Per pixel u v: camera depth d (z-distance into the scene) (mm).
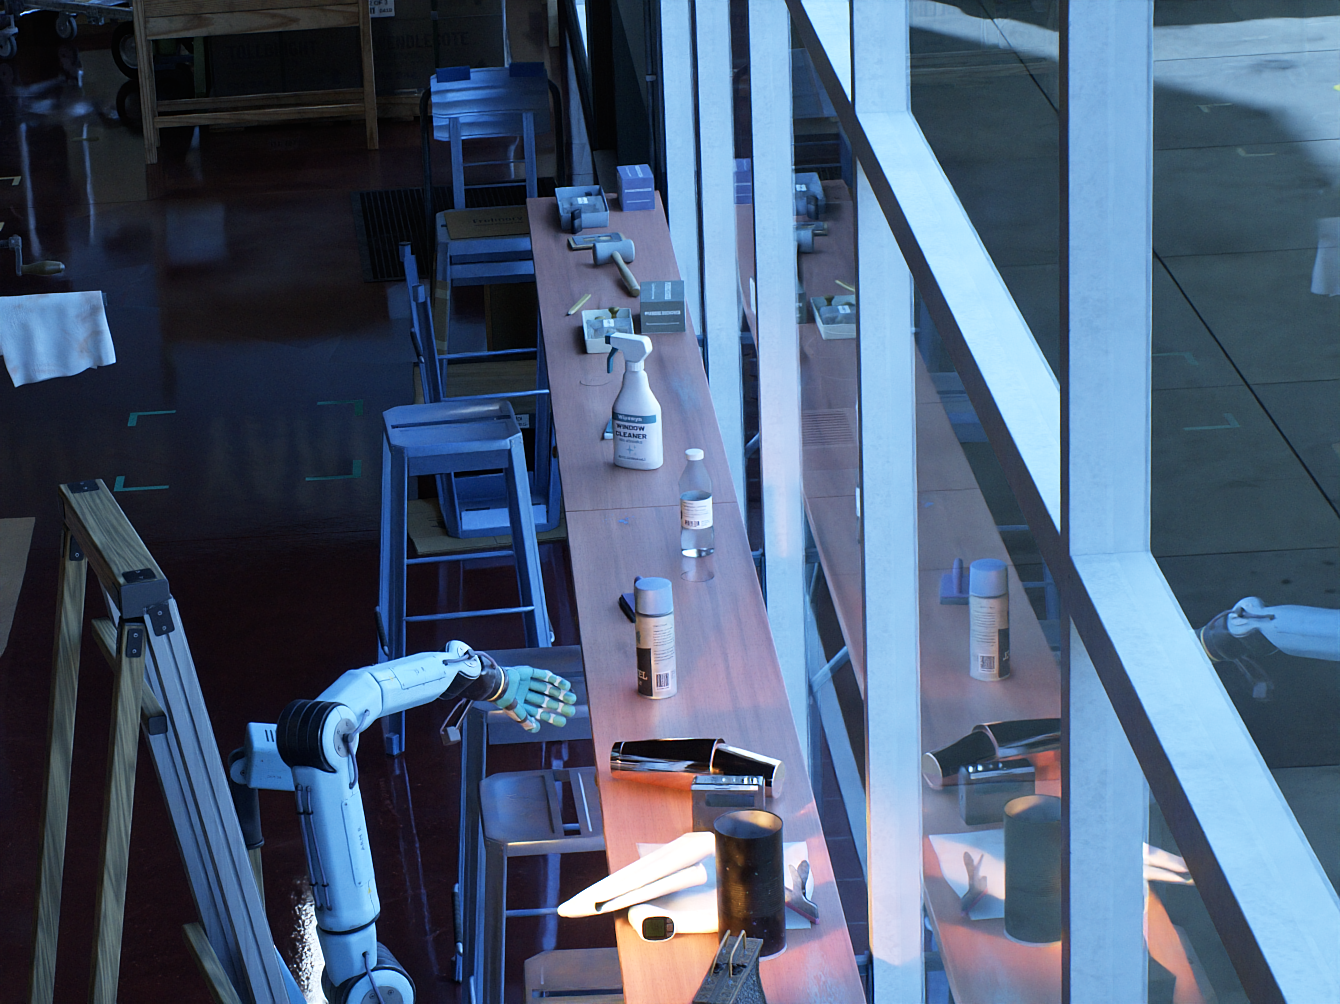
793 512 7040
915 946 5455
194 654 9567
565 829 7620
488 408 8909
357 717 5591
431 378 10036
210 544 10331
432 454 8683
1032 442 3739
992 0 16086
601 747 6198
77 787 8821
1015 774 8529
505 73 10971
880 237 5101
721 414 8452
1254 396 10931
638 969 5433
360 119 14769
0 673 9535
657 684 6365
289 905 8141
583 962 6145
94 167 14404
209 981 5713
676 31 9483
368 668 5692
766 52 6749
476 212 10946
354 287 12614
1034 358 3992
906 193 4647
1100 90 3294
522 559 9132
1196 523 9965
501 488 10487
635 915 5529
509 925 7975
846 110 5153
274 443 11117
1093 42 3280
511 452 8694
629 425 7463
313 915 8086
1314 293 11817
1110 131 3306
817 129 14198
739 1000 5111
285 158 14334
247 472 10885
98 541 5389
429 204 11165
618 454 7502
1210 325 11579
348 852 5579
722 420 8457
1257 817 2884
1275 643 9151
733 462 8490
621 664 6533
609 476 7465
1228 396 10929
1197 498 10144
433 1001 7669
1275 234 12463
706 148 8248
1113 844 3535
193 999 7751
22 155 14662
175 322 12369
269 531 10398
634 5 10578
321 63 14733
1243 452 10465
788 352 6936
